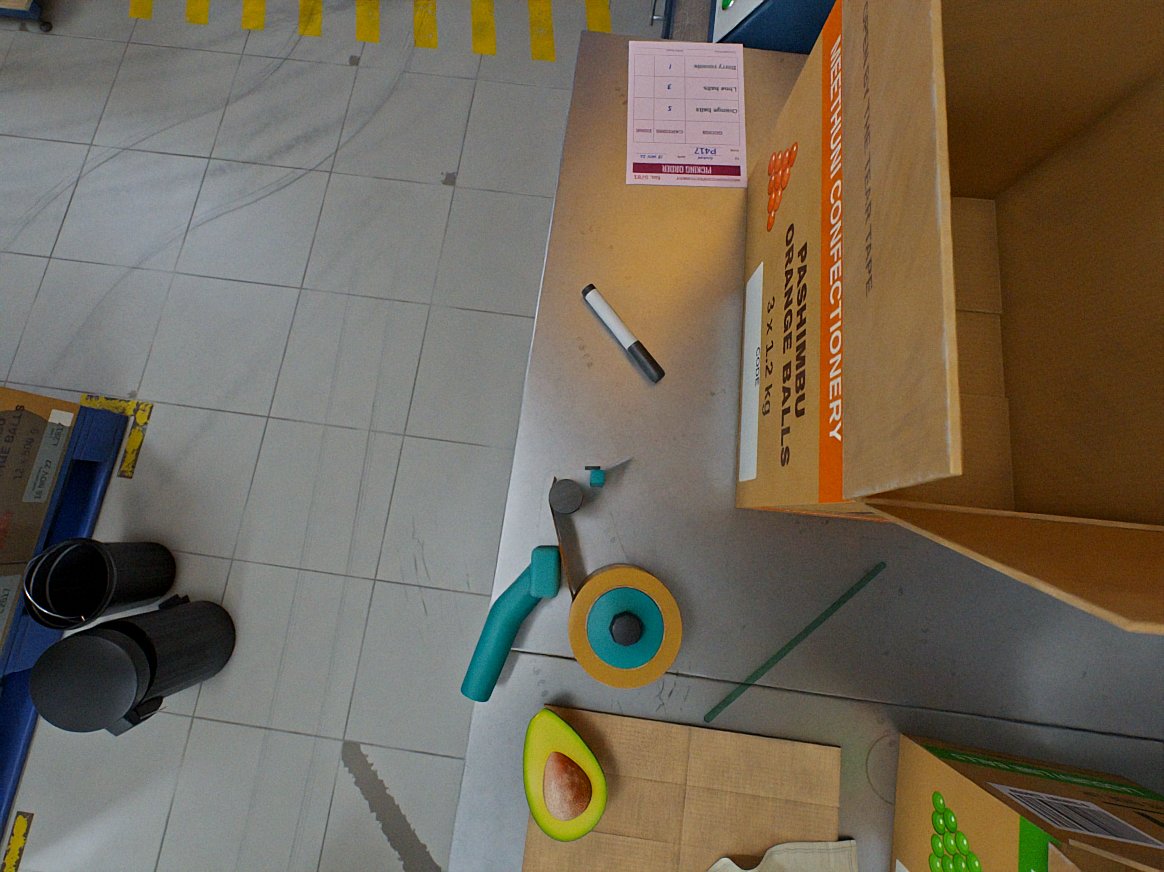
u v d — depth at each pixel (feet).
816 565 1.723
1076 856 1.533
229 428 4.658
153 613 3.808
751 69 2.098
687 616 1.693
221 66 5.405
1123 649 1.668
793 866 1.534
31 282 4.941
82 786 4.100
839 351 1.104
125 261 4.979
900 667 1.660
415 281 4.926
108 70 5.403
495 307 4.872
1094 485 1.466
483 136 5.228
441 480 4.561
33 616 3.696
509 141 5.216
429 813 4.057
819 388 1.185
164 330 4.841
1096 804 1.317
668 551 1.733
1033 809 1.213
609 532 1.739
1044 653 1.666
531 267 4.949
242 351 4.798
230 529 4.485
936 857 1.385
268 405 4.698
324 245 5.003
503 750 1.618
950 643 1.674
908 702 1.640
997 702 1.639
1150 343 1.351
